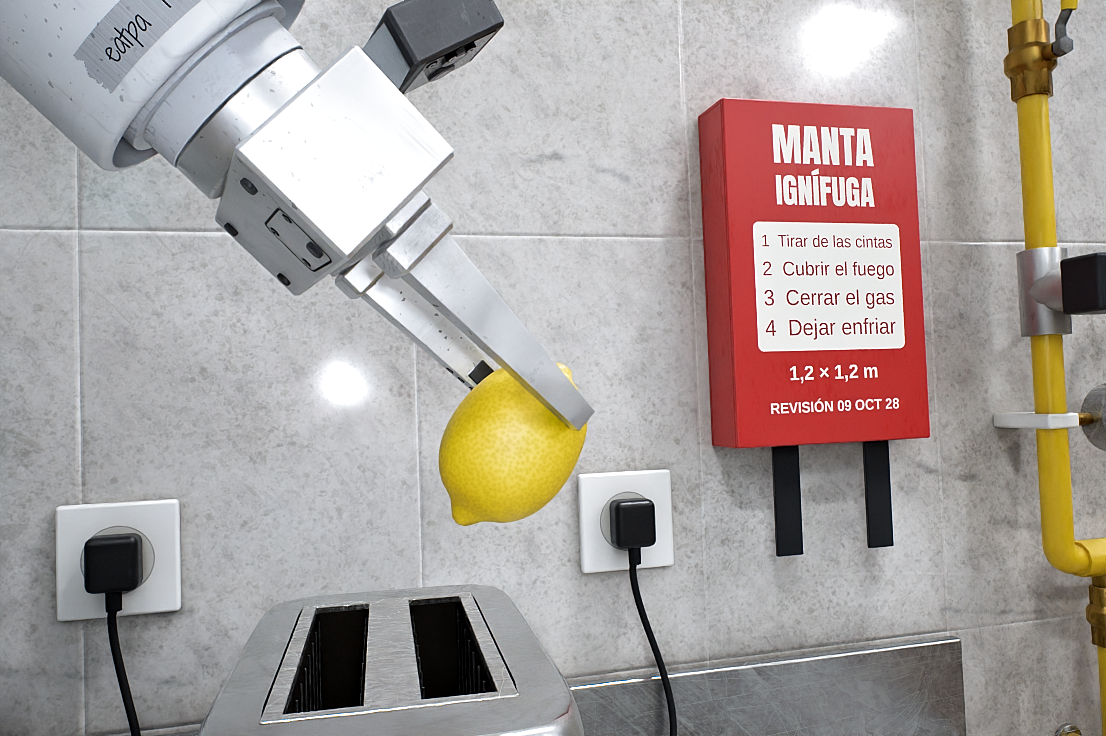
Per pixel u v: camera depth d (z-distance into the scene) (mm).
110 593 620
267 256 342
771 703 752
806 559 794
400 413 706
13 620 628
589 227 756
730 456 779
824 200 756
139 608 642
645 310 765
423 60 318
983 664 837
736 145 737
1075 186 893
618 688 718
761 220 740
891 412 764
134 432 655
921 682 791
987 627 840
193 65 273
